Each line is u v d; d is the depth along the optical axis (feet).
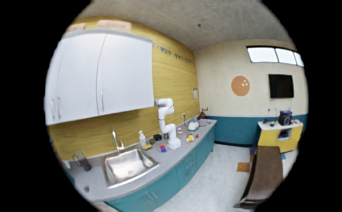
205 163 4.633
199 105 7.745
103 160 1.575
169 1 1.658
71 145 0.780
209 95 7.019
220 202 1.286
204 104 7.448
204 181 3.064
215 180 2.911
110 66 1.546
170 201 1.911
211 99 6.937
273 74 2.699
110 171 1.475
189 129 4.283
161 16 2.706
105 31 1.086
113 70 1.630
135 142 3.064
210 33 4.263
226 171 3.310
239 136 5.361
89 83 1.146
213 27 3.536
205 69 6.896
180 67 5.584
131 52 1.964
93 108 1.258
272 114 3.223
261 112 3.999
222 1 1.148
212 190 2.259
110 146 2.189
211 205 1.288
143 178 1.347
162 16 2.717
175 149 2.727
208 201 1.602
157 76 4.080
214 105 6.809
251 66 4.127
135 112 3.185
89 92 1.166
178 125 5.275
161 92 4.289
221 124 6.497
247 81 4.622
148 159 2.191
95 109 1.300
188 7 2.096
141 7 1.722
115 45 1.524
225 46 5.181
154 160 2.111
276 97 2.777
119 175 1.591
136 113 3.219
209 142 4.732
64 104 0.537
